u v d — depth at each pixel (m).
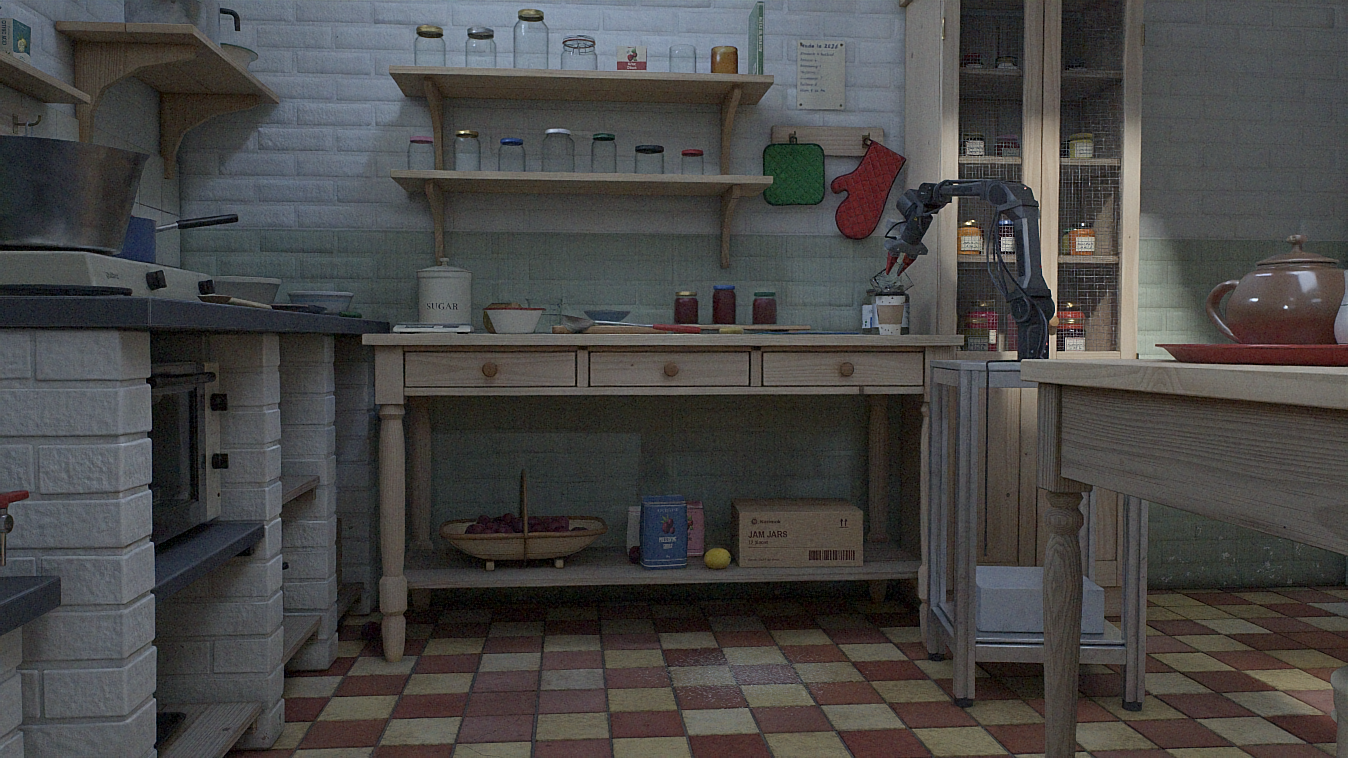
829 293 3.337
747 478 3.338
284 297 3.182
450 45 3.198
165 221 3.029
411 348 2.642
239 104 3.030
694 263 3.294
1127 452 1.154
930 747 2.122
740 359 2.722
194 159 3.141
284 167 3.166
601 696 2.424
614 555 3.064
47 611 1.344
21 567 1.405
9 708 1.337
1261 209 3.462
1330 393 0.816
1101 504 3.098
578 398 3.277
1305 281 1.128
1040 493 3.073
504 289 3.242
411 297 3.219
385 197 3.198
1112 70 3.184
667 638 2.898
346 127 3.181
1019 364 2.315
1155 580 3.478
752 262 3.311
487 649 2.791
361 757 2.067
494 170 3.225
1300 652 2.775
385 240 3.203
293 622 2.519
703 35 3.272
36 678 1.412
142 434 1.489
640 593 3.321
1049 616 1.337
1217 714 2.312
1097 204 3.277
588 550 3.135
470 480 3.257
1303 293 1.123
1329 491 0.846
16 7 2.240
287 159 3.166
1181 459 1.052
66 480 1.404
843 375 2.717
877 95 3.328
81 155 1.709
